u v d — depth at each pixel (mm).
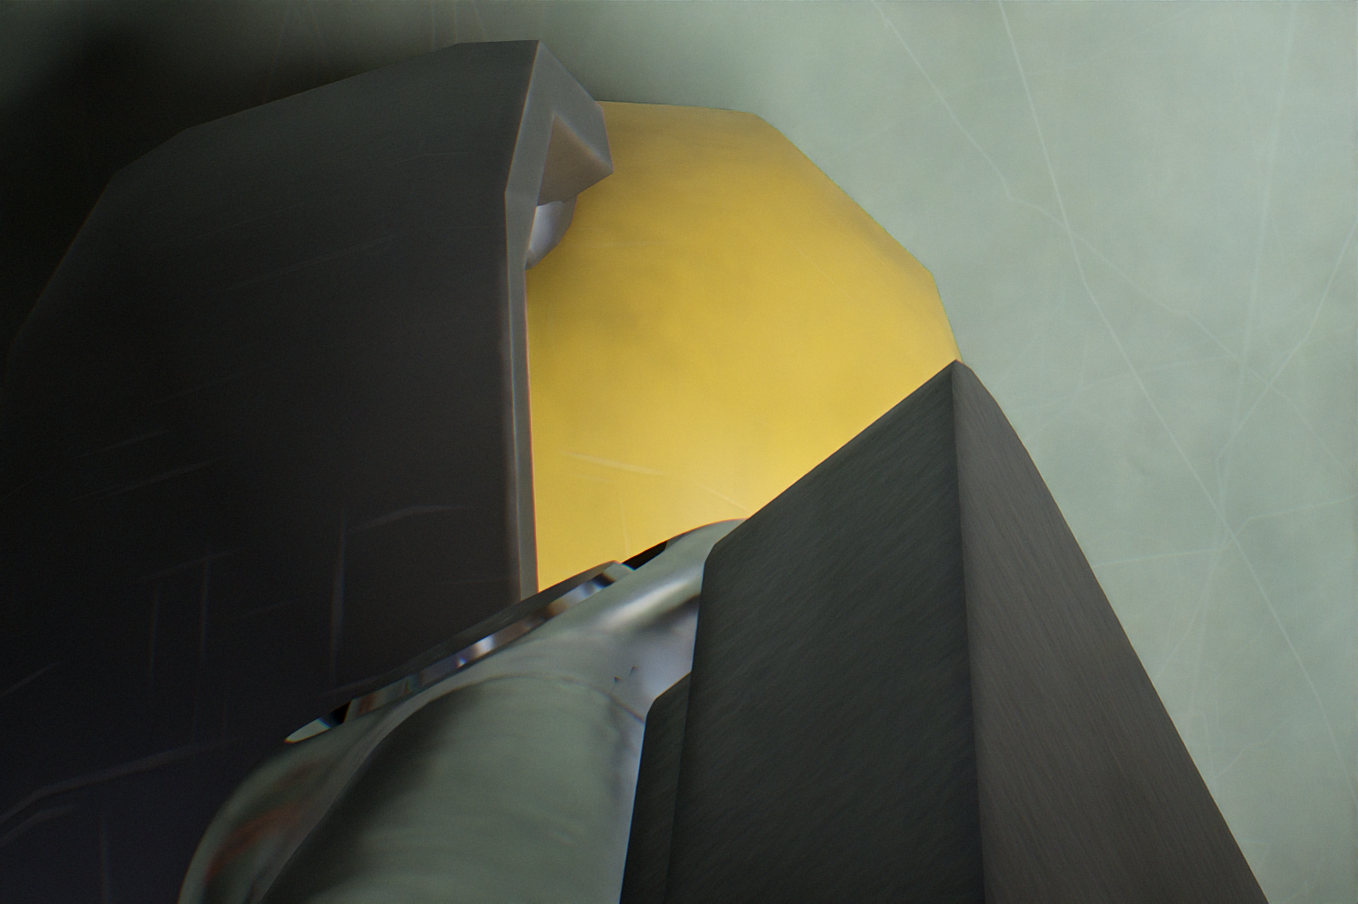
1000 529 53
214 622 156
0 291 312
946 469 52
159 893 147
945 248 320
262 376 169
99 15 310
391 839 55
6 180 311
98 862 148
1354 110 321
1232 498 325
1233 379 324
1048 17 318
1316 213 322
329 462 163
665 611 78
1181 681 327
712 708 50
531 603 84
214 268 177
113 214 196
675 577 79
